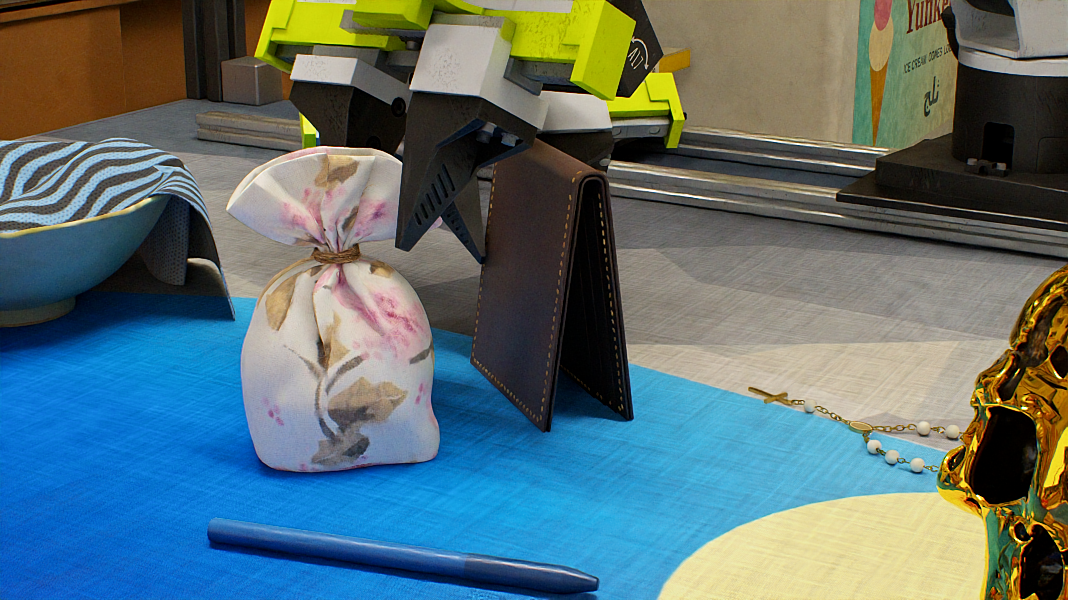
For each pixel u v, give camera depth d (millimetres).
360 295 632
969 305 858
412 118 629
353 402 631
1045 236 949
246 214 622
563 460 657
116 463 651
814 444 675
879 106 3415
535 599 544
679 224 1015
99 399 719
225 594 546
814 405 706
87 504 614
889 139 3516
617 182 1082
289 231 629
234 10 1399
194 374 751
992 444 465
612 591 550
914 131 3684
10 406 710
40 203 851
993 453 466
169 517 603
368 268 639
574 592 545
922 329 819
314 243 632
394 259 936
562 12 606
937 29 3731
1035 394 433
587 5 598
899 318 836
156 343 793
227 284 888
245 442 673
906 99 3588
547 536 590
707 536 591
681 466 652
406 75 675
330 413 631
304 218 625
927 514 609
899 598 545
